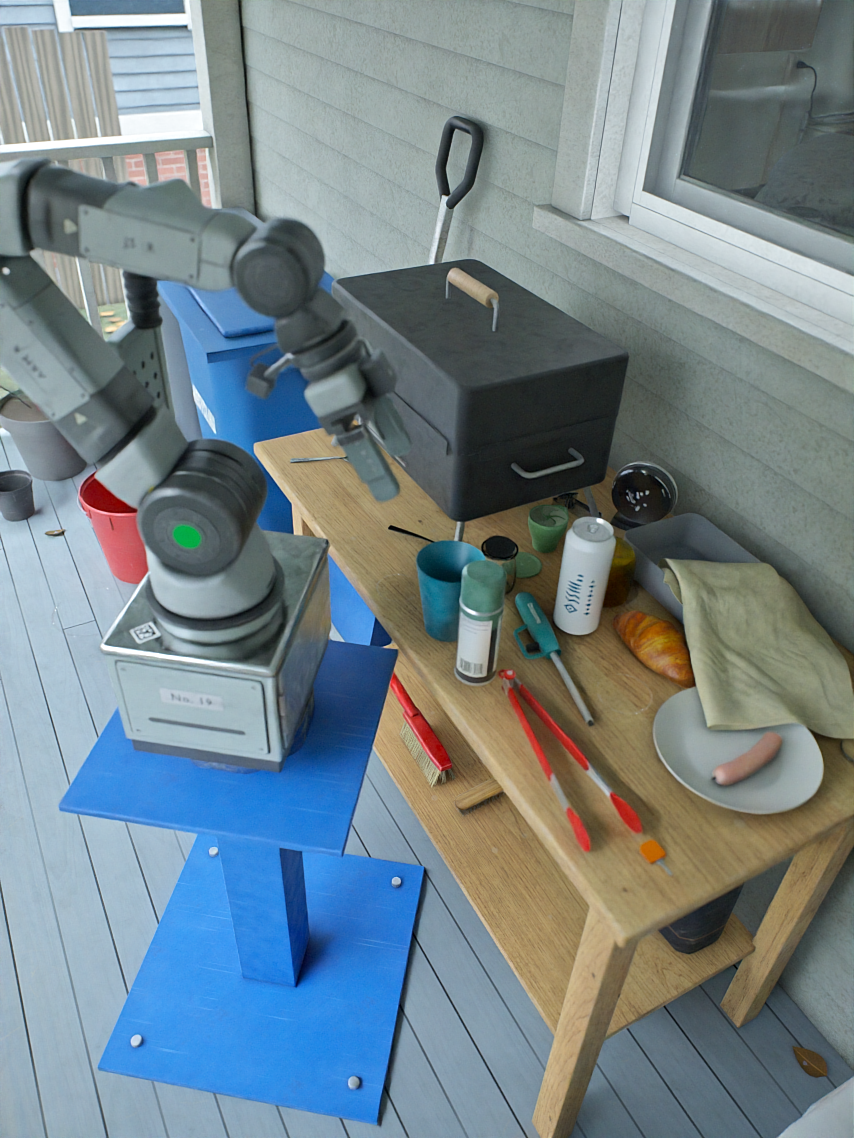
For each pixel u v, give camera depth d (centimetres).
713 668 114.5
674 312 141.6
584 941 108.8
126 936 167.3
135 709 106.0
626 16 134.6
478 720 111.5
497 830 162.7
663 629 118.8
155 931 167.0
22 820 186.8
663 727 109.5
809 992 158.0
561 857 96.8
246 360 214.3
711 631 118.9
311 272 77.6
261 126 278.6
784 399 126.5
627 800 102.5
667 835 98.9
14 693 215.2
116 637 101.2
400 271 147.8
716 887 94.1
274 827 110.0
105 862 179.6
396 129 203.5
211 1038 151.9
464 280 132.0
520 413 120.9
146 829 186.0
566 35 146.6
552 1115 135.1
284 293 77.7
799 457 127.4
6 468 294.7
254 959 155.4
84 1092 145.8
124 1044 150.7
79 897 173.3
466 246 191.4
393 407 92.3
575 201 151.5
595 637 124.6
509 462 125.3
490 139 173.4
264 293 77.9
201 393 239.4
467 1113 145.2
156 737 108.6
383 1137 142.1
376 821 189.5
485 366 120.0
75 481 289.9
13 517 269.8
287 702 105.5
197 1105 144.8
